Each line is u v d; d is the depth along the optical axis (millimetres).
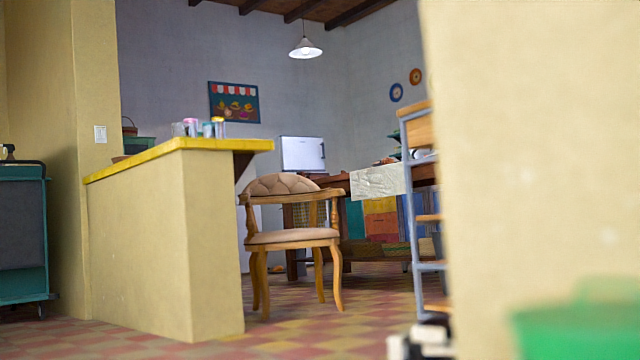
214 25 7258
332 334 2475
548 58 1128
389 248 4492
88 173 3795
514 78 1188
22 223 3724
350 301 3520
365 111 8253
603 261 1048
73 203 3868
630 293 1012
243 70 7440
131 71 6539
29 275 3960
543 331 726
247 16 7573
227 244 2678
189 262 2555
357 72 8379
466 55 1284
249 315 3268
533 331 744
